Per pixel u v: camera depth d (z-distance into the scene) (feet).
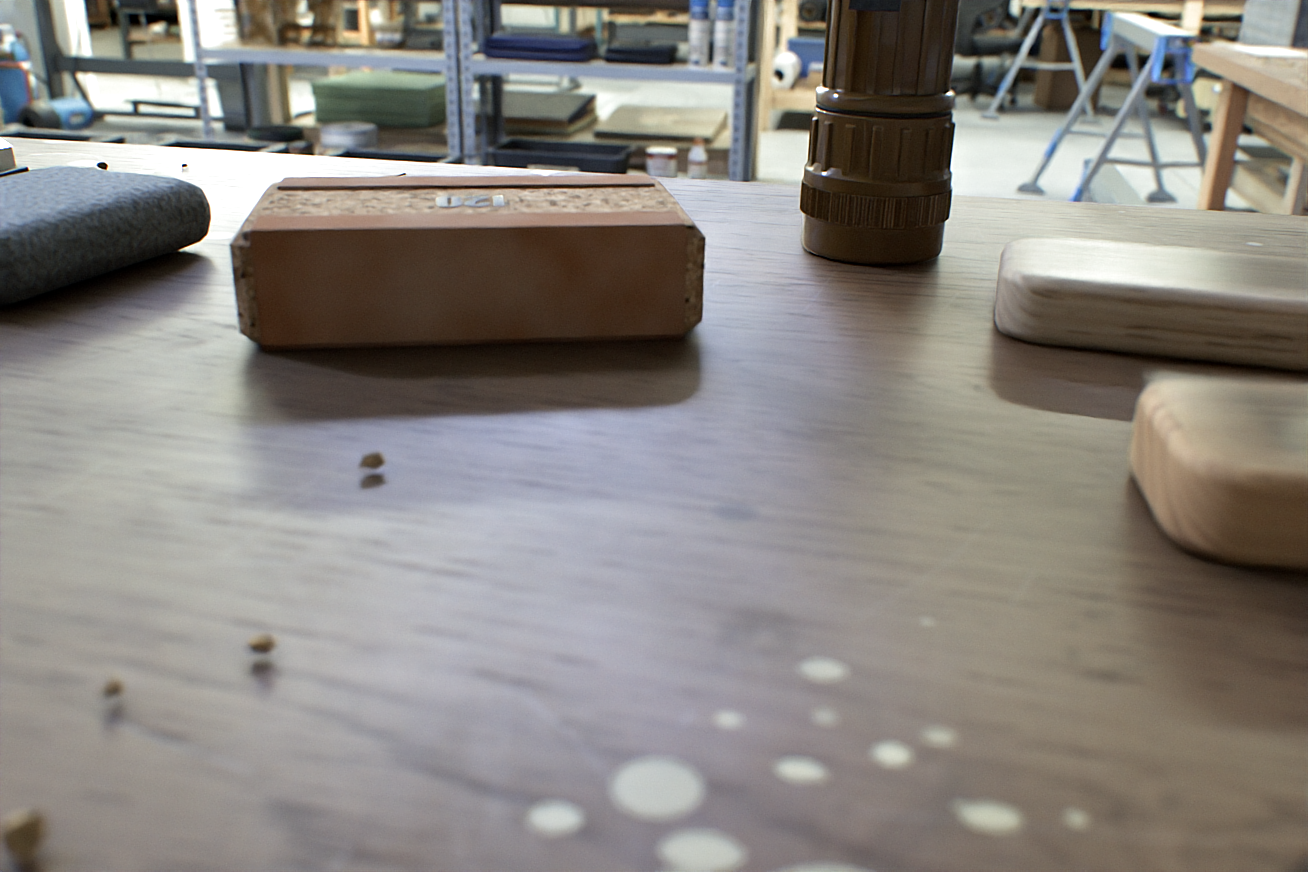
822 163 1.252
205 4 23.589
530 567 0.655
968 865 0.454
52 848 0.451
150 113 19.324
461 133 14.062
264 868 0.444
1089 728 0.534
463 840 0.460
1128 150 19.793
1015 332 1.035
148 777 0.489
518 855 0.453
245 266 0.940
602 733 0.523
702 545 0.683
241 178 1.601
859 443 0.825
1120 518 0.728
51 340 0.981
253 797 0.479
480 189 1.107
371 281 0.957
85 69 18.872
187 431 0.816
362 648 0.579
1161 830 0.474
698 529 0.701
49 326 1.014
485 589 0.633
